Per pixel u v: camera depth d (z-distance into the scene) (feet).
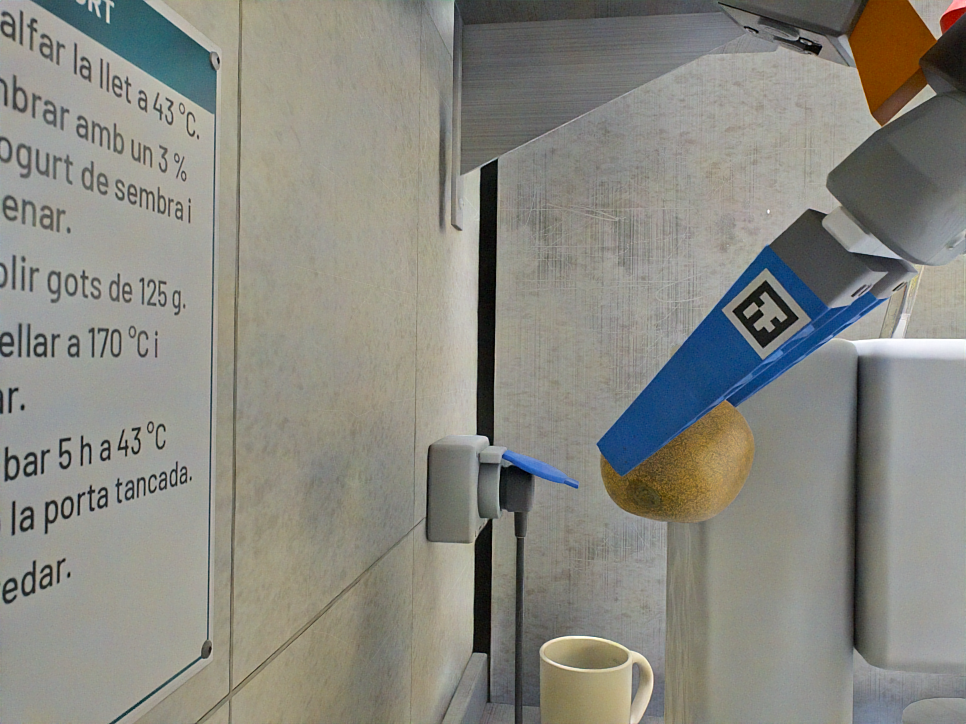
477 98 2.149
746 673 0.990
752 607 0.989
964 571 0.922
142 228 0.741
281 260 1.105
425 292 2.003
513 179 2.768
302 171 1.177
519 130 2.132
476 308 2.814
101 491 0.686
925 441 0.928
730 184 2.656
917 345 0.936
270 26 1.058
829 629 0.975
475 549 2.874
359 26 1.437
